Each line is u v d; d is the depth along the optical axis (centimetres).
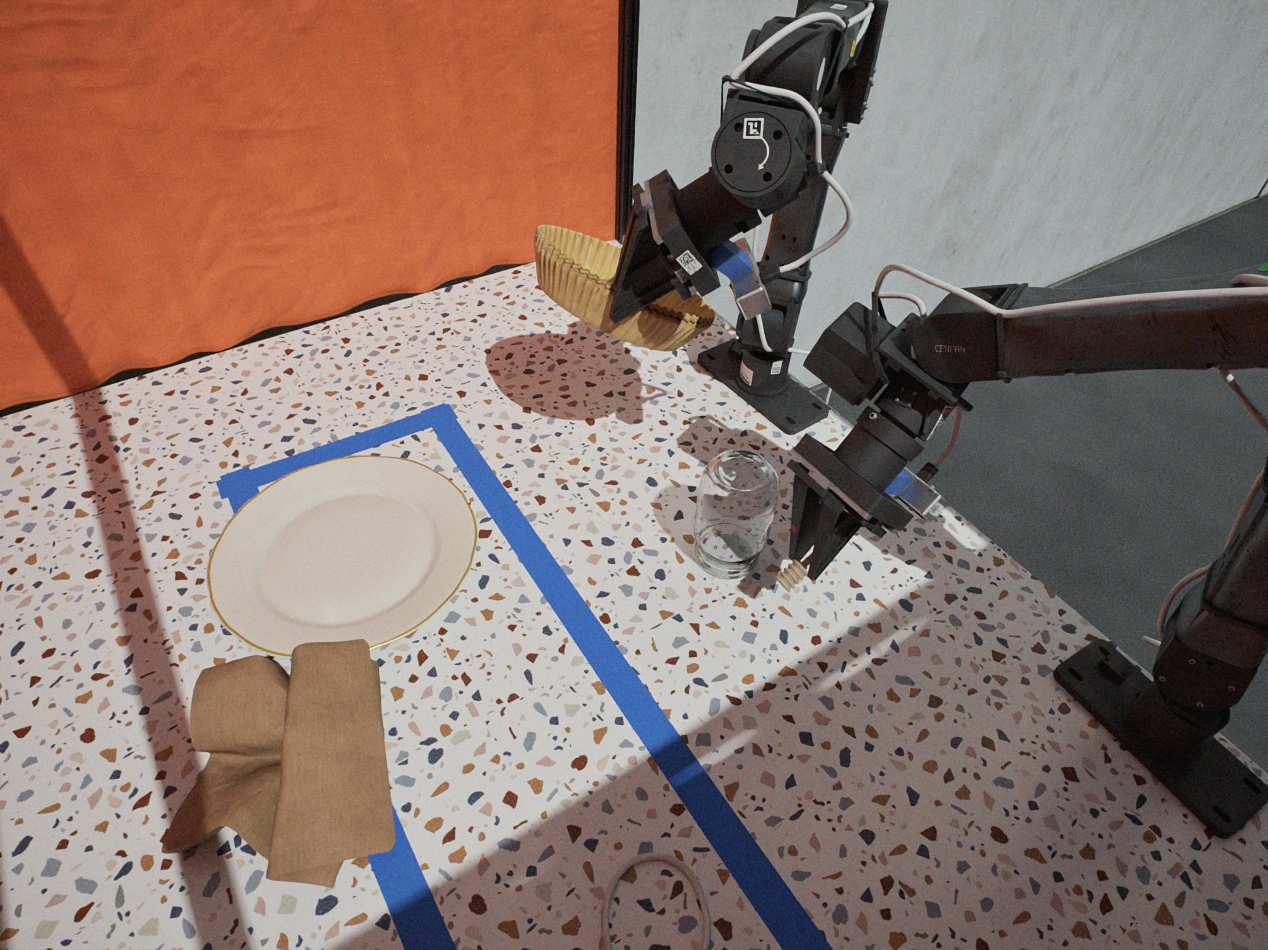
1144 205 268.8
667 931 57.5
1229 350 47.1
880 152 172.3
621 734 68.3
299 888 58.2
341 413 95.6
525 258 121.7
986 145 193.3
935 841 63.1
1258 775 68.3
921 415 64.3
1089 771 67.9
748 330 92.2
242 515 80.7
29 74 74.6
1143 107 225.8
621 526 85.2
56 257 86.9
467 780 64.7
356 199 102.5
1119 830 64.3
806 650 75.3
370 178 101.6
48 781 62.5
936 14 155.3
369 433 93.3
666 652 74.4
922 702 71.9
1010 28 170.6
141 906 56.6
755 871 60.8
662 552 82.9
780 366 97.5
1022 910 59.6
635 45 106.6
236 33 82.5
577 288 71.2
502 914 57.7
